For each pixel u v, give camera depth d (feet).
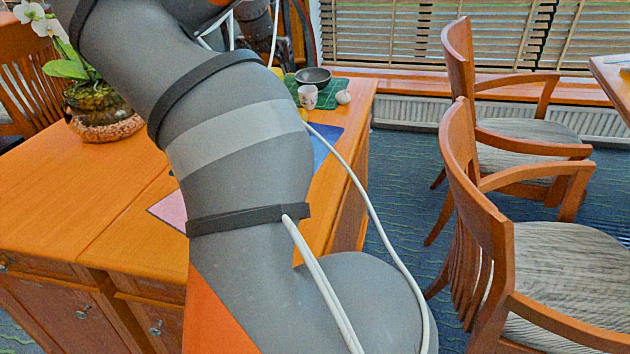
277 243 1.013
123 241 2.611
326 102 4.054
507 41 7.238
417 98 7.585
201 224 1.020
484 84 5.411
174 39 1.155
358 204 4.775
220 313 0.955
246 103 1.050
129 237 2.637
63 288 3.049
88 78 3.441
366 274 1.129
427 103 7.629
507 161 4.732
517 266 3.488
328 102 4.052
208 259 1.001
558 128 5.246
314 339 0.956
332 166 3.161
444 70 7.792
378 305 1.046
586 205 6.283
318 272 0.963
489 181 3.683
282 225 1.032
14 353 4.806
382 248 5.760
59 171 3.296
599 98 6.754
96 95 3.404
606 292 3.251
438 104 7.577
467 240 2.949
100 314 3.181
